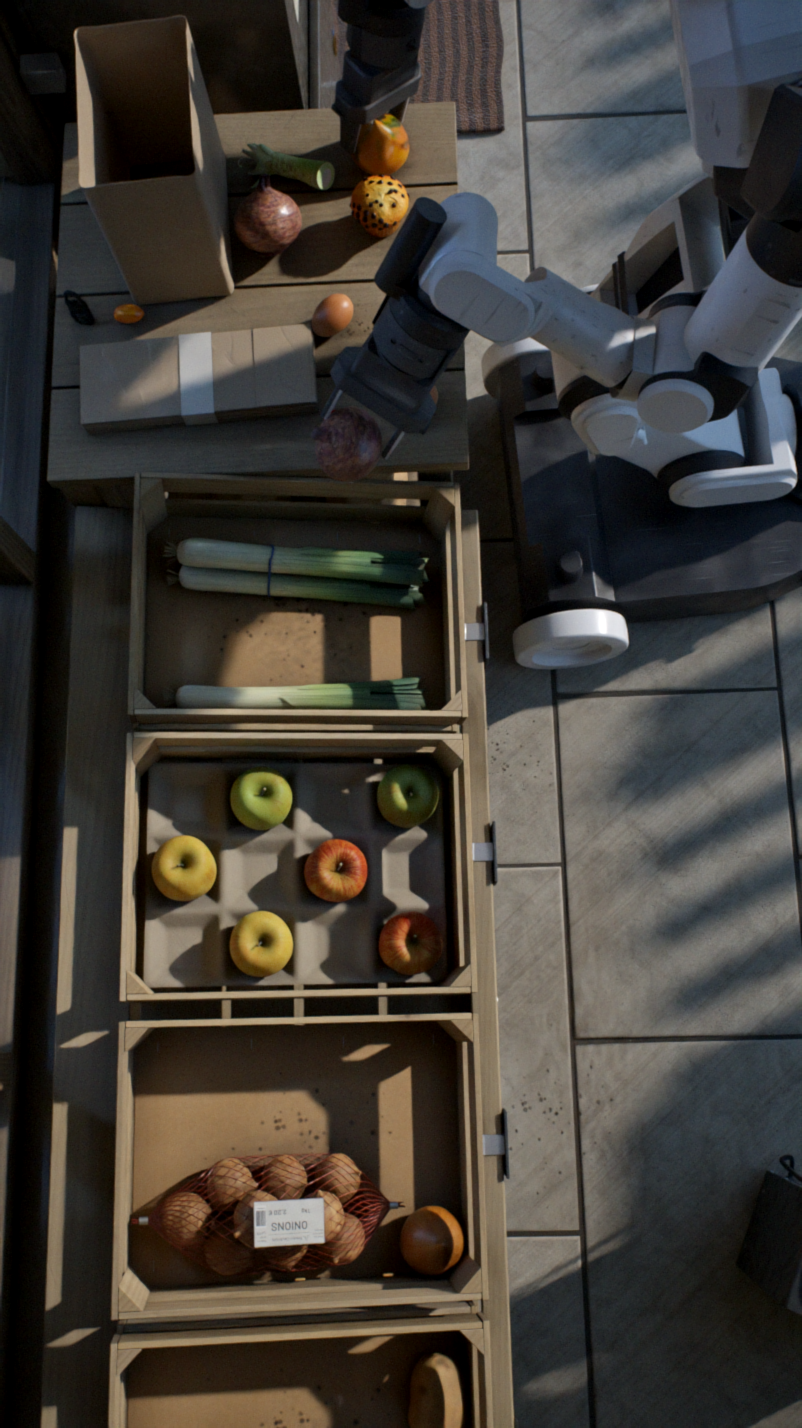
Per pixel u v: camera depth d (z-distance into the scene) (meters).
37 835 1.578
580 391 1.696
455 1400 1.368
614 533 2.126
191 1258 1.402
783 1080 2.071
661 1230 2.027
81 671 1.549
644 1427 1.961
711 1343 1.984
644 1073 2.085
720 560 2.107
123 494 2.053
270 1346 1.392
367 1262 1.426
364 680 1.586
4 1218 1.433
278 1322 1.359
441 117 1.599
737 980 2.112
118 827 1.511
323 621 1.597
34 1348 1.439
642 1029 2.100
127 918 1.367
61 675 1.626
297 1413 1.379
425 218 1.161
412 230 1.174
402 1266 1.430
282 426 1.509
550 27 2.568
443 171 1.581
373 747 1.523
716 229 1.579
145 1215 1.406
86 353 1.514
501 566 2.301
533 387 2.149
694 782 2.194
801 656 2.237
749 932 2.130
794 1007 2.097
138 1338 1.283
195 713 1.429
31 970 1.539
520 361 2.162
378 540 1.633
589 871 2.166
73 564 1.661
